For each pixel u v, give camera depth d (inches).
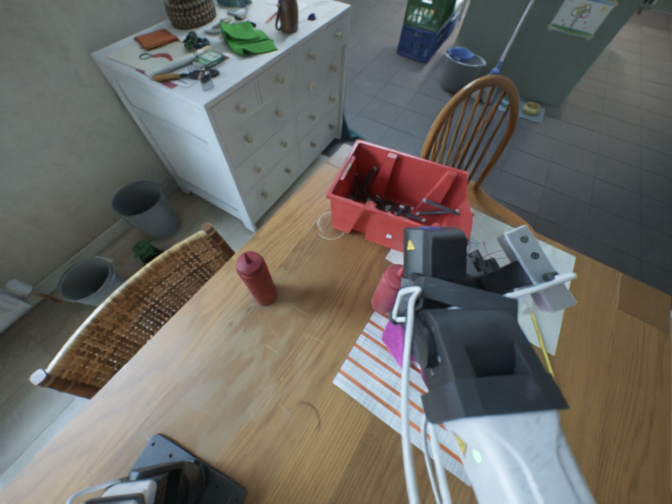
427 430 19.96
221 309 24.28
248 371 21.75
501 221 30.22
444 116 33.29
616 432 20.28
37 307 53.41
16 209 44.63
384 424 20.15
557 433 6.30
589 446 19.79
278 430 19.79
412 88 97.30
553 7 77.07
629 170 78.18
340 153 35.26
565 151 81.75
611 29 74.45
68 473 18.25
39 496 17.63
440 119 33.42
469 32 91.00
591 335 23.96
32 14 36.63
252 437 19.54
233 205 58.94
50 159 45.41
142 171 60.18
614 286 26.47
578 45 79.94
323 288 25.57
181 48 43.18
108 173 54.28
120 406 20.30
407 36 103.19
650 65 110.75
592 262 27.80
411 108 91.01
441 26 98.91
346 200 23.28
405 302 11.44
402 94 95.16
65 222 51.73
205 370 21.70
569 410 20.93
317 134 69.38
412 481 6.20
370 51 110.60
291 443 19.42
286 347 22.76
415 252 10.75
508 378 6.98
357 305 24.80
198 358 22.16
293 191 70.69
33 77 39.40
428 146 35.01
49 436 42.96
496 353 7.72
